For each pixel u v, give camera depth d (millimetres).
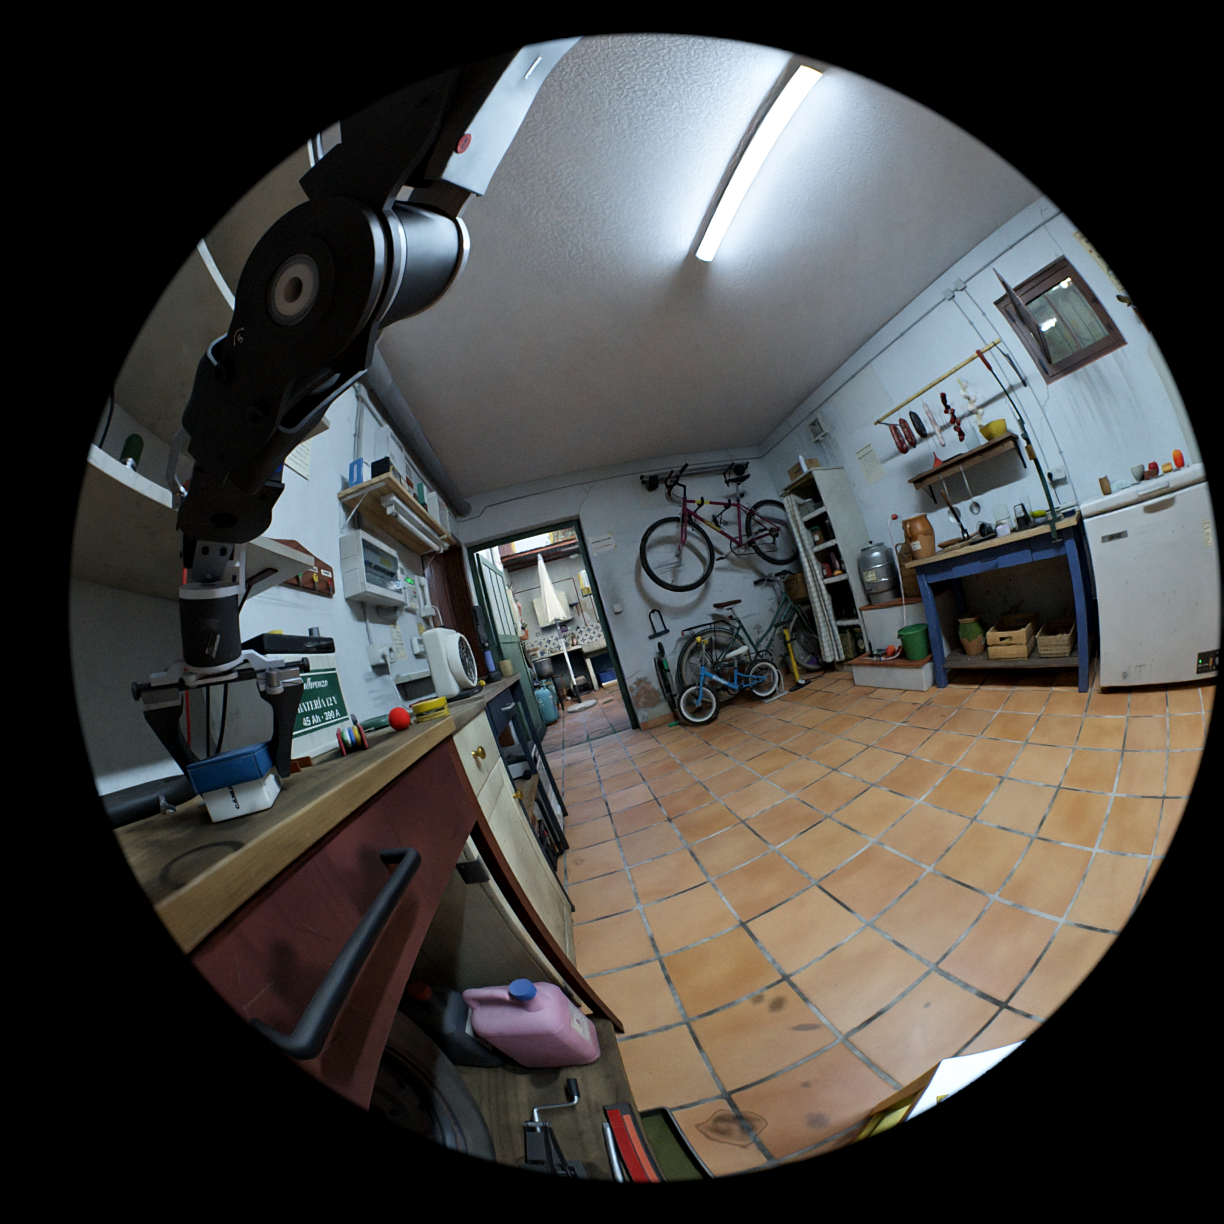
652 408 2471
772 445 3436
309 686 334
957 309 1022
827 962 477
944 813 779
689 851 1196
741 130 341
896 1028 182
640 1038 378
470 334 1240
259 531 112
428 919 193
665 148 462
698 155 498
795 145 370
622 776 2164
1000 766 788
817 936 580
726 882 947
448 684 959
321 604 754
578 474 3190
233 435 53
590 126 321
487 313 1153
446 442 2038
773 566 3541
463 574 2807
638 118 302
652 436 2933
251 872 57
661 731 2912
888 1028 194
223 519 90
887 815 942
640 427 2721
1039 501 1091
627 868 1172
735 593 3409
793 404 2810
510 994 327
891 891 609
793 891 795
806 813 1185
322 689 363
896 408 1637
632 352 1768
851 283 1243
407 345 1116
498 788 784
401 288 57
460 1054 204
